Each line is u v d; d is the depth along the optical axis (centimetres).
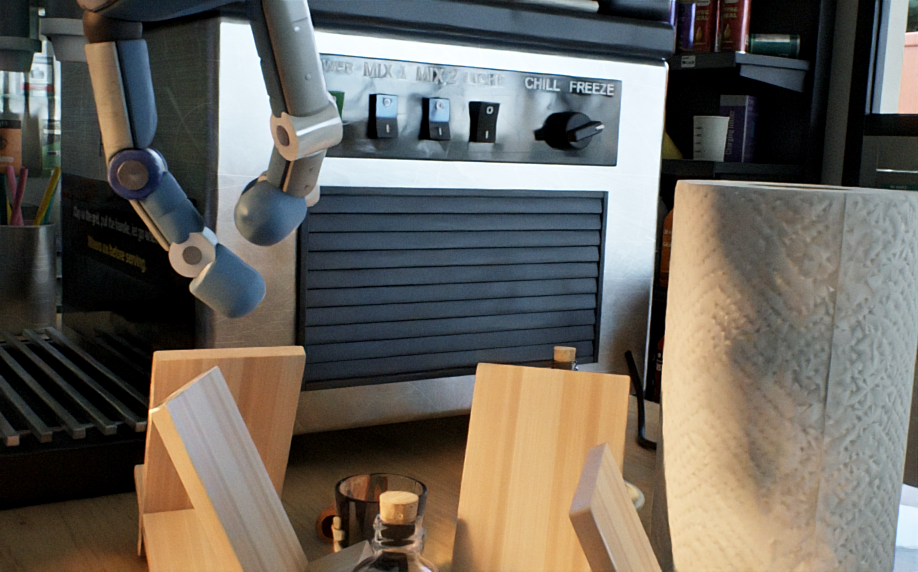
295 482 74.0
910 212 47.0
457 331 79.8
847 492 47.8
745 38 255.9
